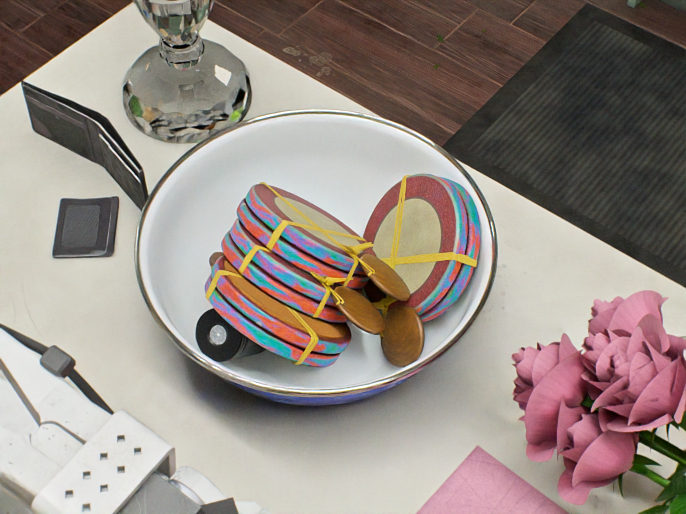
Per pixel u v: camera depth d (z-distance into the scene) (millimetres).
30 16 2320
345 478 717
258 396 754
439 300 739
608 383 595
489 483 715
